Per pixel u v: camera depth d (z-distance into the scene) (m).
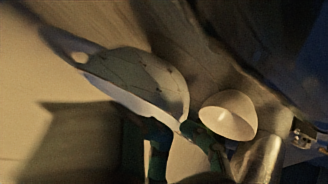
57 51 0.103
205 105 0.130
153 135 0.071
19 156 0.151
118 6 0.097
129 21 0.102
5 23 0.142
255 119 0.159
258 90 0.138
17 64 0.144
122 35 0.114
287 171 2.493
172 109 0.119
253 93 0.146
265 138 0.237
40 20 0.151
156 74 0.102
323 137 0.202
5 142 0.146
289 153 0.338
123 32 0.112
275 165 0.249
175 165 0.491
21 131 0.149
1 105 0.142
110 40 0.125
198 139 0.108
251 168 0.216
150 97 0.098
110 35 0.120
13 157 0.150
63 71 0.158
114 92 0.113
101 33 0.123
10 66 0.142
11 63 0.143
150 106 0.146
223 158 0.100
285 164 0.471
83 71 0.088
